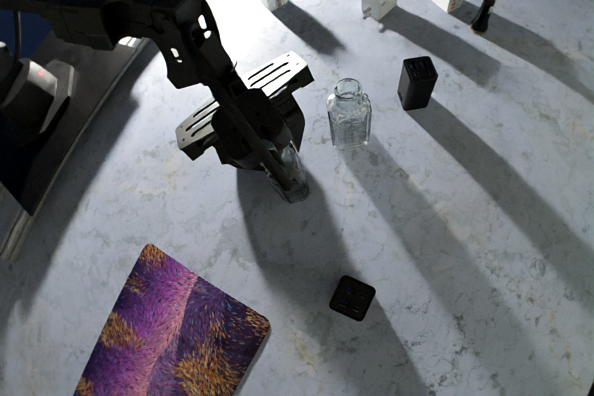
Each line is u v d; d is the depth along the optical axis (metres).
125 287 0.431
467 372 0.334
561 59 0.442
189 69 0.246
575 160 0.389
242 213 0.442
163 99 0.530
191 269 0.427
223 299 0.406
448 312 0.361
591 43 0.443
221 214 0.446
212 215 0.447
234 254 0.425
